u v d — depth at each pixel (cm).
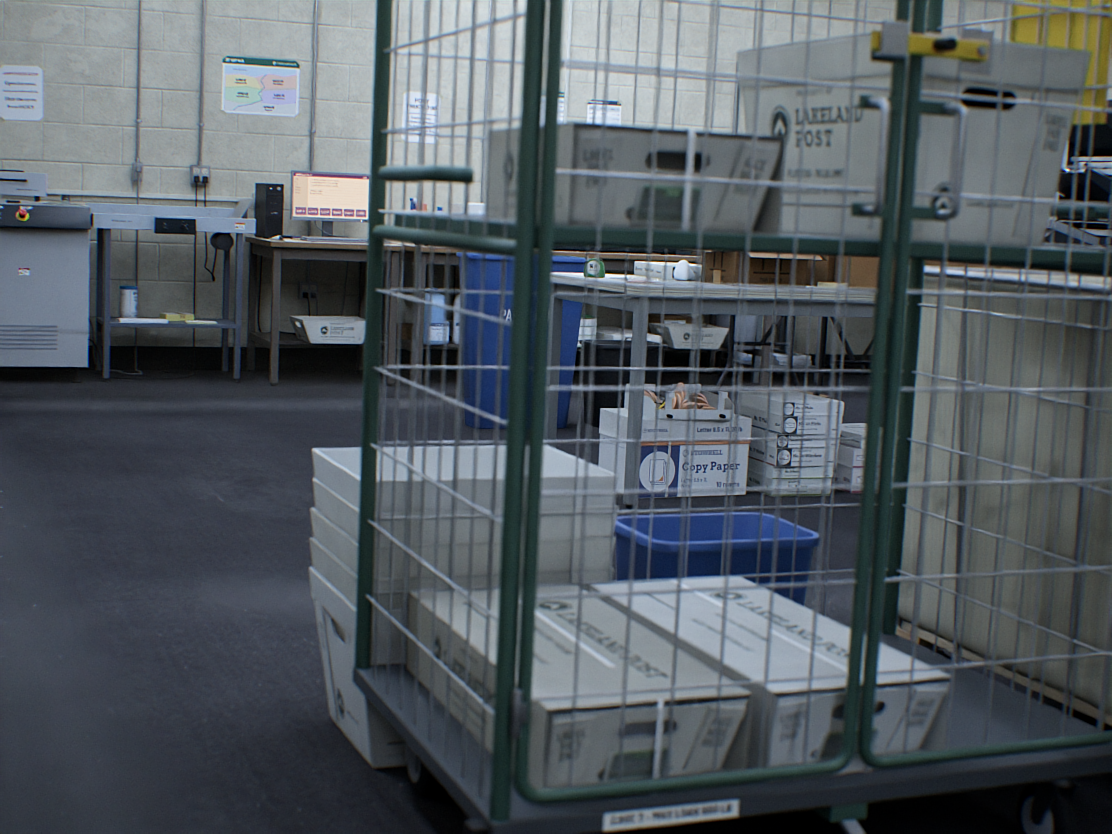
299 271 887.3
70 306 783.0
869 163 232.3
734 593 278.3
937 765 234.0
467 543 275.6
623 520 317.3
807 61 205.0
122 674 324.3
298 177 859.5
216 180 863.3
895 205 212.1
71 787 261.7
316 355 897.1
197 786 265.4
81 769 270.1
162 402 737.2
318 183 863.8
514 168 226.0
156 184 851.9
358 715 282.0
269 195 836.9
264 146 870.3
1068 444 280.8
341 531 280.5
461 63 904.5
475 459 214.1
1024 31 269.8
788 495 569.6
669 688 210.7
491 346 694.9
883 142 205.0
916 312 298.9
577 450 278.5
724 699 226.0
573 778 216.5
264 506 505.6
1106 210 253.7
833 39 237.4
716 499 557.0
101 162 839.7
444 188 911.3
